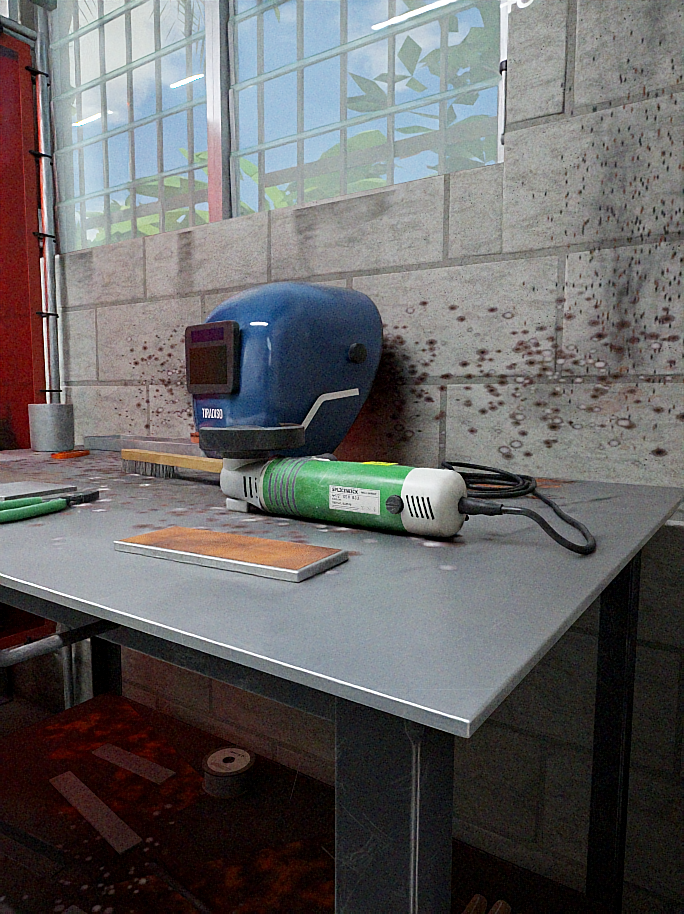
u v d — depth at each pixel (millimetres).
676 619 936
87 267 1653
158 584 423
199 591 408
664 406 921
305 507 617
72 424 1387
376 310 1064
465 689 274
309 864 995
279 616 363
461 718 250
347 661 303
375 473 577
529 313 1019
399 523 560
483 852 1023
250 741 1465
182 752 1304
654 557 946
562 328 990
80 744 1332
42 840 1003
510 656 309
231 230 1363
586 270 965
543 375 1012
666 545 935
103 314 1633
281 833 1065
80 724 1411
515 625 350
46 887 946
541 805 1080
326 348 967
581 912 904
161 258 1493
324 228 1228
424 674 289
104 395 1661
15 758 1279
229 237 1368
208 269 1411
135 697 1697
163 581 429
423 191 1106
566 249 980
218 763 1187
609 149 932
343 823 353
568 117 962
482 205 1047
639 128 908
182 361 1479
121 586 418
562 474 1011
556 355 998
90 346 1677
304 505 616
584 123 949
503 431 1060
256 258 1331
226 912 901
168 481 911
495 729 1114
